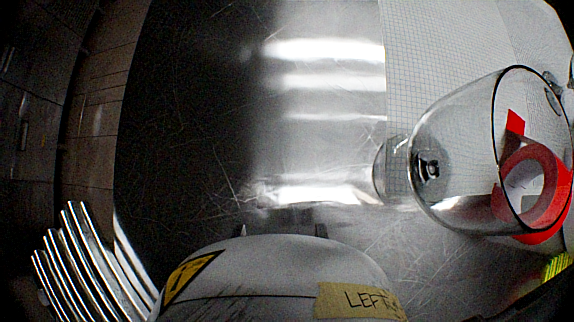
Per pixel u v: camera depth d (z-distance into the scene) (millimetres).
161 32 216
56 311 150
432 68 192
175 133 198
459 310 158
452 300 161
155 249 185
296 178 186
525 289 151
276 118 194
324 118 191
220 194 188
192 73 205
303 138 190
